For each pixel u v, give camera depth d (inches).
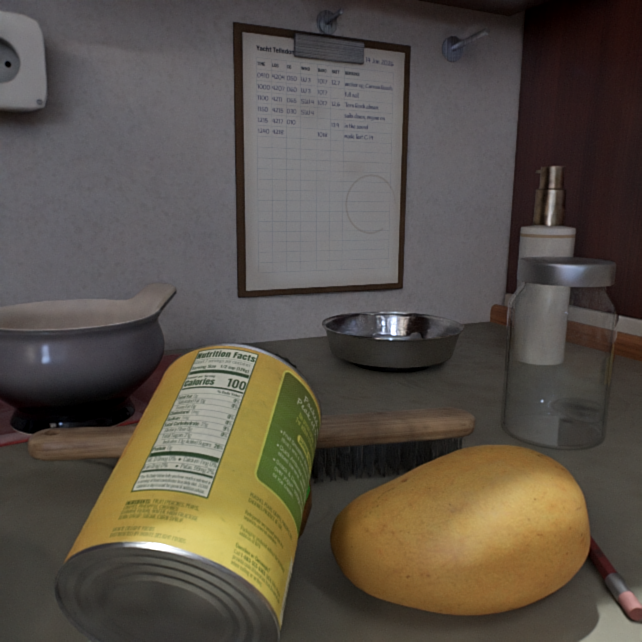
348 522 10.15
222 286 28.78
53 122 24.63
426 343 23.58
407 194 32.12
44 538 12.37
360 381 23.48
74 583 7.96
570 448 17.24
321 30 28.50
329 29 28.59
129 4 25.03
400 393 22.05
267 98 27.86
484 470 10.05
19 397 16.63
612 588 10.65
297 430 9.77
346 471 15.04
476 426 18.86
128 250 26.71
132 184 26.30
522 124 33.73
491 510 9.41
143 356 17.74
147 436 8.97
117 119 25.60
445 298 34.34
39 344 16.15
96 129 25.33
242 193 28.18
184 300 28.14
